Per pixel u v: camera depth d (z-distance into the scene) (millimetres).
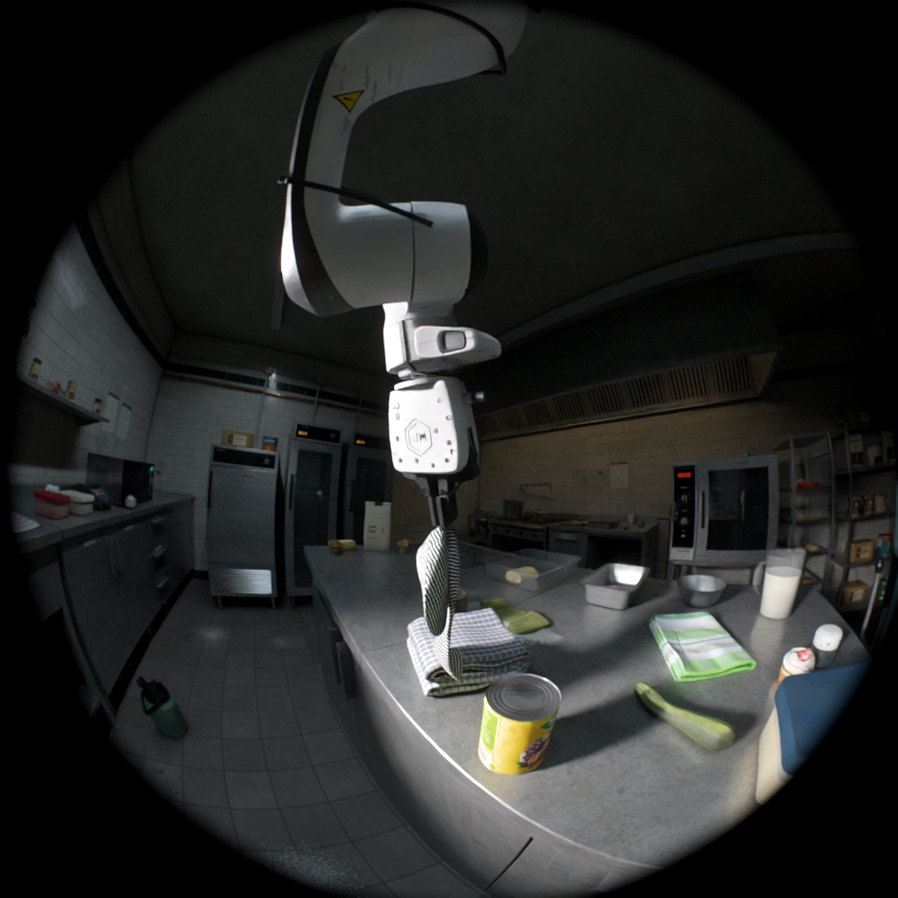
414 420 283
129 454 1104
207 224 705
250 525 1656
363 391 3142
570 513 3029
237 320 1798
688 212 694
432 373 292
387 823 253
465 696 278
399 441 300
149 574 772
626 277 1377
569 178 770
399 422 295
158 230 486
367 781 443
